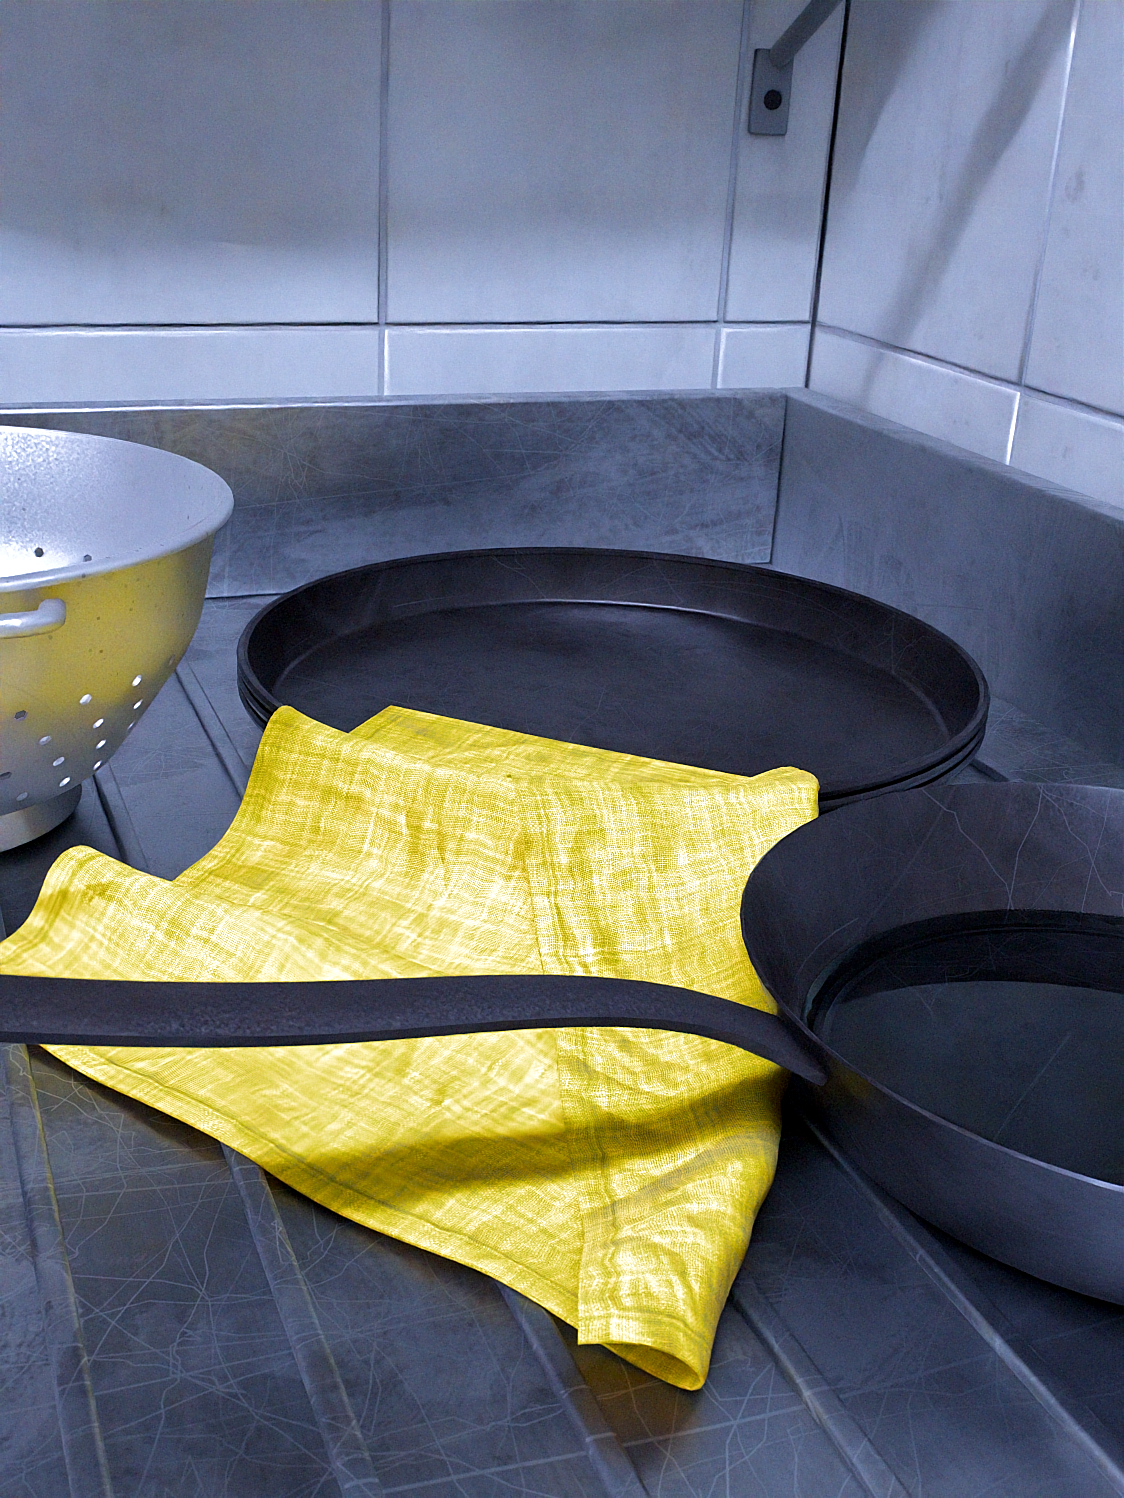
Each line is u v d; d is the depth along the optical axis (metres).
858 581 0.934
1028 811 0.580
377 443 0.903
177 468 0.665
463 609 0.853
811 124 0.951
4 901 0.578
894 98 0.899
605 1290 0.380
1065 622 0.772
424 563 0.844
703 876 0.566
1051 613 0.781
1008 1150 0.381
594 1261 0.394
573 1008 0.399
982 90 0.830
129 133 0.821
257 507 0.891
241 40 0.824
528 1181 0.442
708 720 0.726
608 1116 0.468
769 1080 0.469
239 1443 0.360
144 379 0.867
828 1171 0.460
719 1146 0.442
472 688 0.747
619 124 0.910
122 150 0.822
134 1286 0.404
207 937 0.521
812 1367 0.385
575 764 0.670
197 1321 0.394
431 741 0.684
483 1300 0.405
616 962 0.548
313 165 0.859
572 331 0.944
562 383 0.953
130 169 0.827
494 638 0.813
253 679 0.667
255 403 0.872
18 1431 0.360
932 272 0.883
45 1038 0.351
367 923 0.566
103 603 0.542
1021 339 0.820
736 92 0.929
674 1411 0.375
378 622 0.824
